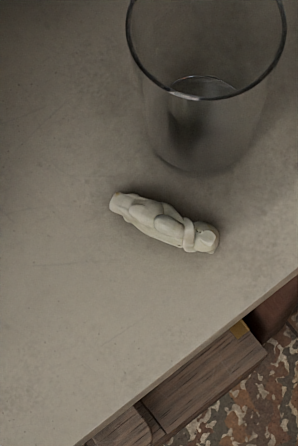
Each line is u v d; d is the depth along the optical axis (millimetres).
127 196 495
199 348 499
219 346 1102
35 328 493
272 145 518
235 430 1223
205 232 484
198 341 491
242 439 1220
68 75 527
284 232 506
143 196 510
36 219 507
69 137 518
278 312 1032
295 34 534
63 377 487
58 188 511
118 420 1014
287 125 521
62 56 530
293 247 504
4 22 535
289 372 1241
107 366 488
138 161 515
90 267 501
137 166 514
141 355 490
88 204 509
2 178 512
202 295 497
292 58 530
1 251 502
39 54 530
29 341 491
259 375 1240
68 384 486
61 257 502
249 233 506
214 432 1222
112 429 1011
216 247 495
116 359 489
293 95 525
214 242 486
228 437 1221
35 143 517
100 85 526
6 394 484
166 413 1083
